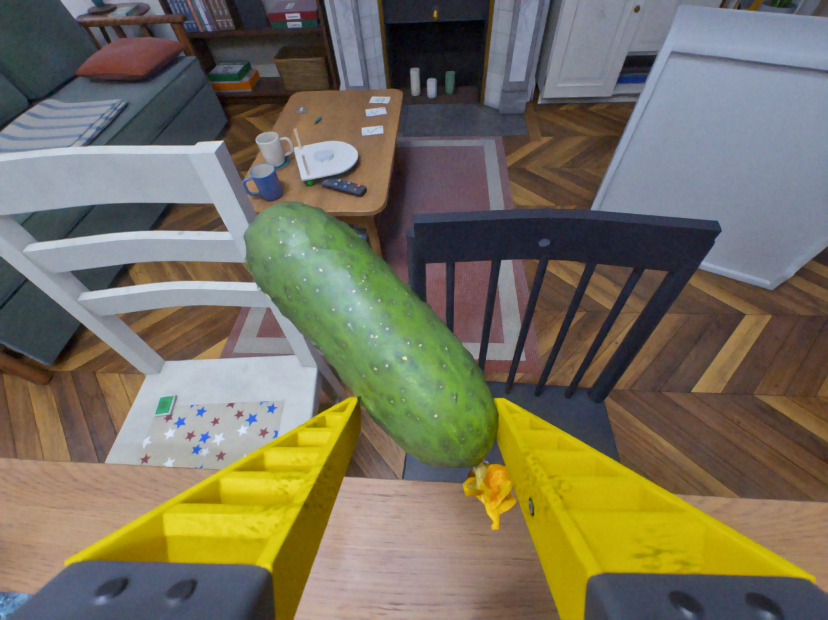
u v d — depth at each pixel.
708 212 1.340
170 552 0.082
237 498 0.095
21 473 0.417
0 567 0.363
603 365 1.265
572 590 0.071
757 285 1.432
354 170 1.295
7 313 1.174
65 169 0.468
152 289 0.635
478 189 1.883
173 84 1.873
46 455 1.175
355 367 0.134
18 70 1.653
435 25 2.323
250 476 0.095
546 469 0.106
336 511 0.378
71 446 1.188
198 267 1.653
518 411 0.139
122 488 0.402
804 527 0.349
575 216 0.442
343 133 1.454
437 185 1.921
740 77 1.034
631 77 2.283
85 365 1.371
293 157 1.367
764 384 1.195
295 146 1.413
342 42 2.082
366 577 0.343
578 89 2.245
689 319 1.358
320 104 1.616
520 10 1.914
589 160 1.996
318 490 0.095
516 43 2.037
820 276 1.446
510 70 2.154
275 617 0.068
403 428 0.129
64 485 0.407
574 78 2.198
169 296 0.650
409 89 2.632
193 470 0.409
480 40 2.387
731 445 1.089
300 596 0.081
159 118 1.783
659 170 1.318
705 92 1.096
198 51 2.447
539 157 2.037
